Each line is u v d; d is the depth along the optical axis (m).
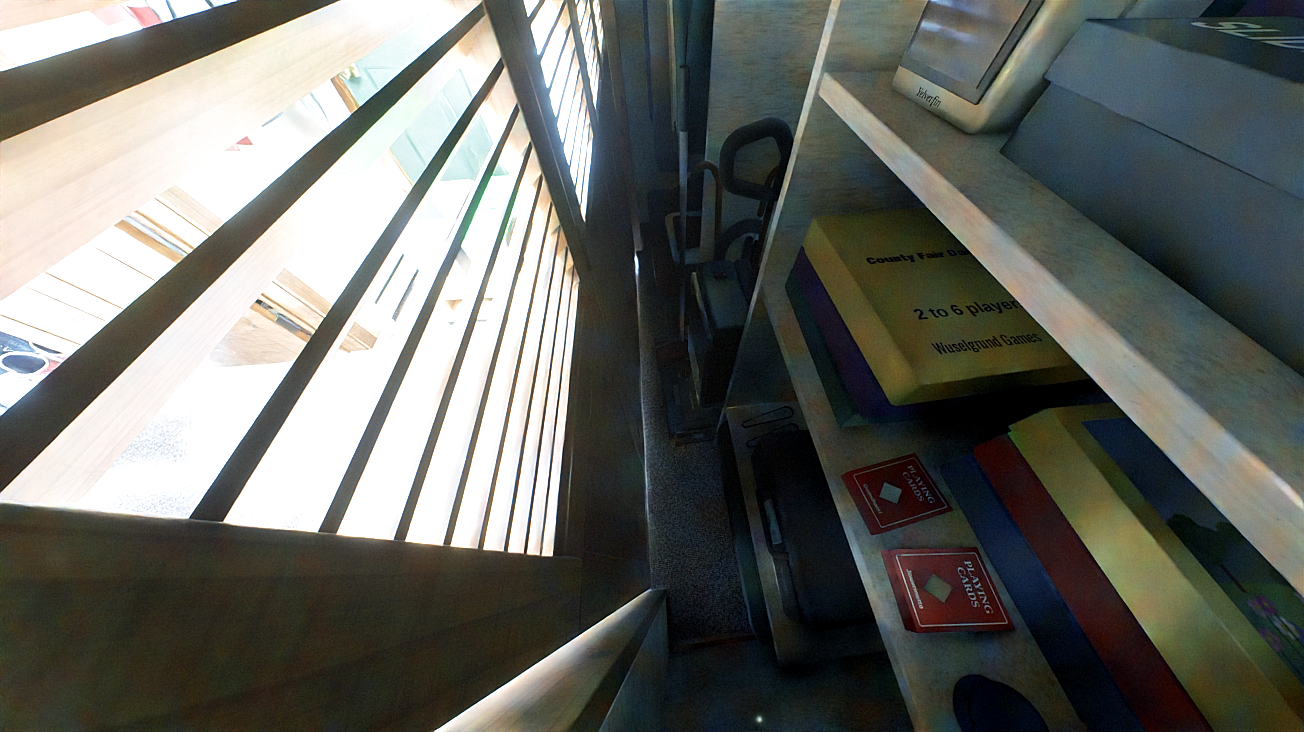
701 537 1.150
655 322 1.715
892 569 0.319
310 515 1.184
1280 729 0.174
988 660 0.291
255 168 1.203
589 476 0.381
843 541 0.648
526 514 0.220
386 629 0.104
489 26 0.227
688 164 1.309
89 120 0.059
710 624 1.014
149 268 1.080
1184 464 0.119
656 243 1.616
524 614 0.195
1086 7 0.185
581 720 0.145
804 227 0.476
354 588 0.095
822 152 0.389
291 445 1.331
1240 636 0.188
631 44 1.380
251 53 0.086
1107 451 0.249
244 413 1.410
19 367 1.373
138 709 0.056
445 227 1.369
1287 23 0.170
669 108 1.143
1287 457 0.105
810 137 0.374
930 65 0.250
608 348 0.611
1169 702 0.215
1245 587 0.200
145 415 0.074
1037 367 0.289
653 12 0.945
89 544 0.053
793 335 0.501
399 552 0.112
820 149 0.386
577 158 0.508
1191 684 0.204
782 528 0.678
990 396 0.352
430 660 0.121
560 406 0.333
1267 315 0.129
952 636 0.300
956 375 0.284
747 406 1.002
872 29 0.301
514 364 0.222
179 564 0.062
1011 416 0.426
